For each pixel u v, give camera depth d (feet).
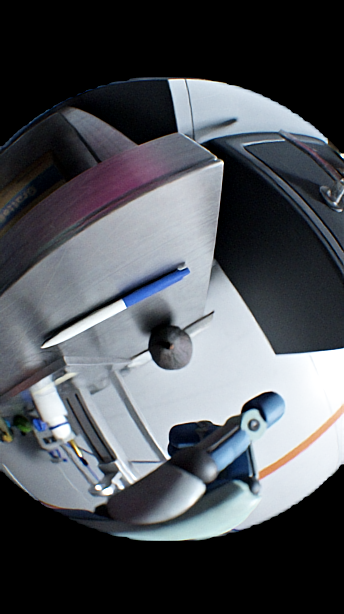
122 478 1.131
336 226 0.545
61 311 0.447
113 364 1.185
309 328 0.846
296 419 1.948
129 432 2.172
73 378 0.978
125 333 0.888
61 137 1.365
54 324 0.479
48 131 1.157
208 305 2.398
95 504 1.892
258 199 0.716
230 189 0.854
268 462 1.856
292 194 0.582
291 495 1.539
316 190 0.588
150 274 0.530
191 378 2.242
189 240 0.474
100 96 0.789
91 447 1.271
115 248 0.364
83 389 1.439
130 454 2.101
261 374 2.150
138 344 1.242
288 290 0.888
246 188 0.739
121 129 1.135
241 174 0.701
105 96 0.745
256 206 0.760
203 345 2.307
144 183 0.282
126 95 0.589
